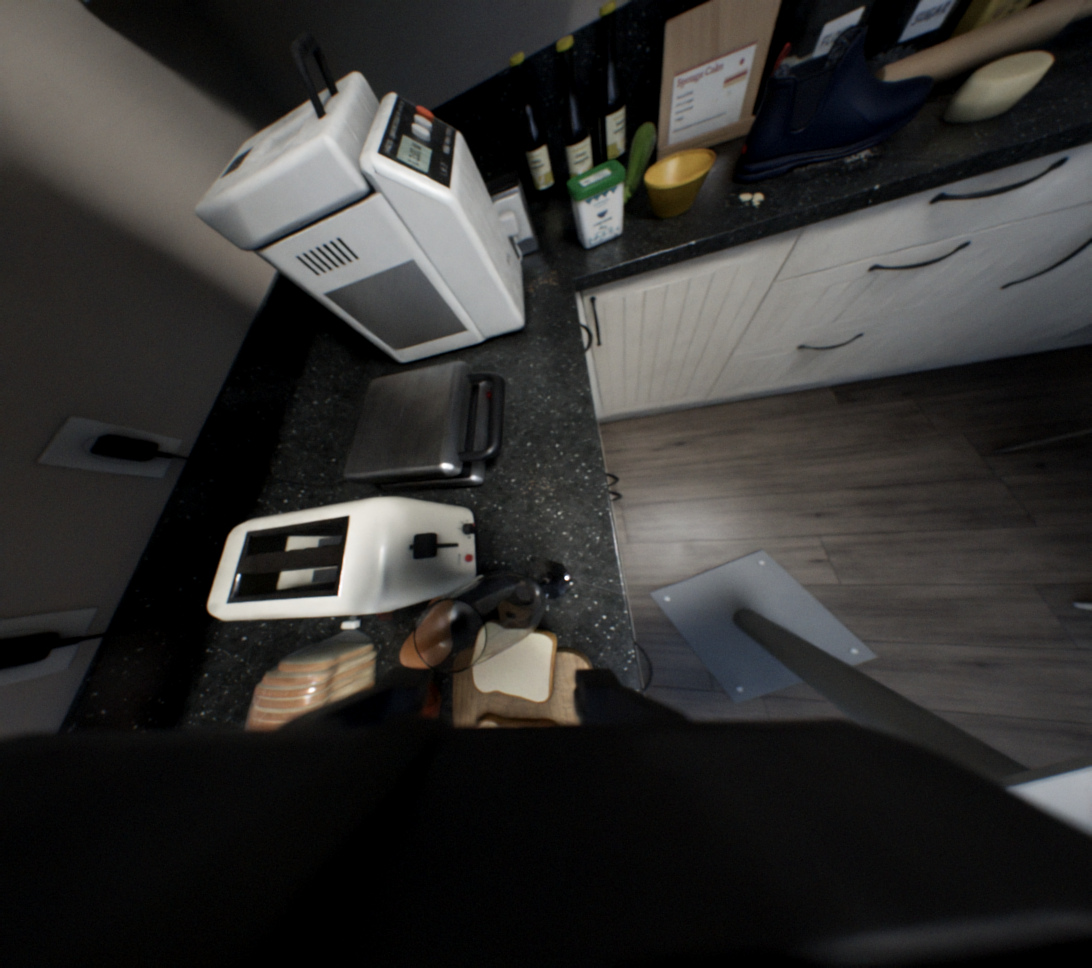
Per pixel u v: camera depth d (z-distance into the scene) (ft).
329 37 1.739
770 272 1.979
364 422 1.426
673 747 0.172
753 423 4.036
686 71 1.742
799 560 3.330
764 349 2.822
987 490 3.068
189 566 1.196
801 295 2.188
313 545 1.363
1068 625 2.587
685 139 1.946
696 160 1.690
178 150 1.435
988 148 1.357
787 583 3.256
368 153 0.985
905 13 1.736
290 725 0.199
